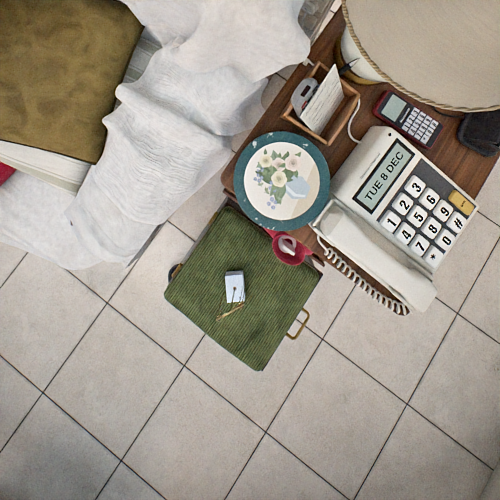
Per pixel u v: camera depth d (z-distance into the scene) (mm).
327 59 509
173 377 965
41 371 968
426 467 928
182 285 751
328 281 1008
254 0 283
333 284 1006
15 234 622
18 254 1021
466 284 1006
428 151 486
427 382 963
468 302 998
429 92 240
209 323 738
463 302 999
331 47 512
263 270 752
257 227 801
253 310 739
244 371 968
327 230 392
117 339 982
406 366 970
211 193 1051
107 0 491
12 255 1021
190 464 930
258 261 756
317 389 960
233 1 281
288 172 418
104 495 918
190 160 473
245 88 452
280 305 742
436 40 197
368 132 474
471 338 982
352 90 449
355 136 490
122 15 488
